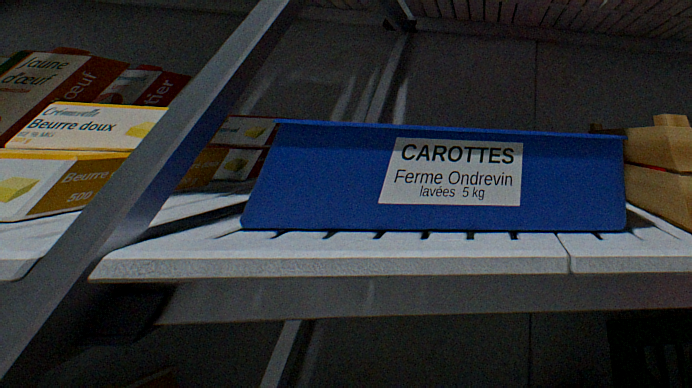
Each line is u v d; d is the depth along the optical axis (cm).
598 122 67.5
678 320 45.0
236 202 29.3
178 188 31.3
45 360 15.1
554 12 64.3
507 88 69.2
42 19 62.3
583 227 24.4
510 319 45.1
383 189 23.6
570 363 43.3
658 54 83.1
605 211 25.2
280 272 17.2
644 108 71.7
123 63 43.8
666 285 23.0
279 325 41.2
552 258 19.6
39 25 61.4
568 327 45.6
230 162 39.9
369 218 22.5
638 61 80.4
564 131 64.9
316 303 19.4
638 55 81.8
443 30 68.1
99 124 28.1
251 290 19.3
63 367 36.3
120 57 60.0
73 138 27.1
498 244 20.7
